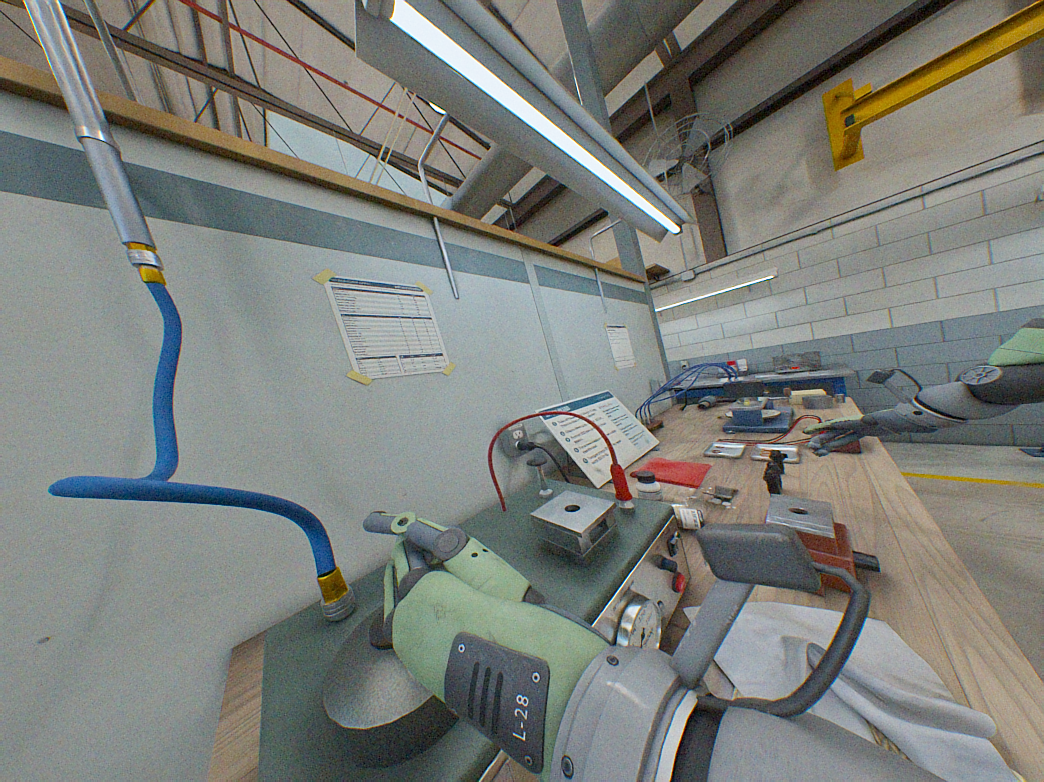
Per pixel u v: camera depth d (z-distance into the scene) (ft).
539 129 1.827
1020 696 0.704
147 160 1.295
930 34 5.761
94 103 1.077
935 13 5.669
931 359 6.518
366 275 1.890
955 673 0.770
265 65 9.929
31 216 1.077
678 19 6.037
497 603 0.388
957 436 6.547
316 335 1.654
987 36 4.109
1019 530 3.851
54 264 1.098
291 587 1.439
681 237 9.706
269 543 1.405
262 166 1.571
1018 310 5.642
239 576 1.322
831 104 6.534
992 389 1.092
